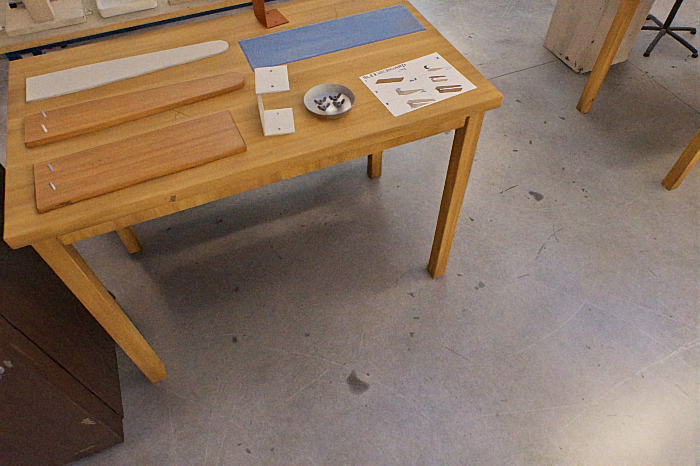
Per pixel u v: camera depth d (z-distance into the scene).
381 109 1.239
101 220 1.061
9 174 1.116
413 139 1.315
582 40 2.660
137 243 2.011
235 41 1.446
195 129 1.175
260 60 1.382
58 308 1.357
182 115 1.237
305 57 1.387
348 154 1.262
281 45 1.428
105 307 1.311
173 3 1.539
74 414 1.295
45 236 1.035
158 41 1.453
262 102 1.264
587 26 2.599
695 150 2.029
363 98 1.268
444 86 1.293
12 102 1.281
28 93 1.291
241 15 1.538
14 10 1.500
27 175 1.113
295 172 1.236
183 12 1.536
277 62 1.374
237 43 1.439
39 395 1.171
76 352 1.380
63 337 1.325
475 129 1.361
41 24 1.447
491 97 1.262
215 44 1.423
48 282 1.348
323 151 1.165
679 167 2.122
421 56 1.382
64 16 1.473
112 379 1.605
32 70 1.370
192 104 1.264
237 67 1.363
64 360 1.282
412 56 1.383
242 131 1.195
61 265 1.143
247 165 1.121
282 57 1.389
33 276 1.265
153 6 1.528
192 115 1.236
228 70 1.355
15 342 1.062
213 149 1.130
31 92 1.293
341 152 1.191
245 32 1.476
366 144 1.204
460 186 1.538
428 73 1.330
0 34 1.453
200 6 1.543
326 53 1.398
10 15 1.481
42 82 1.320
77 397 1.286
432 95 1.270
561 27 2.770
